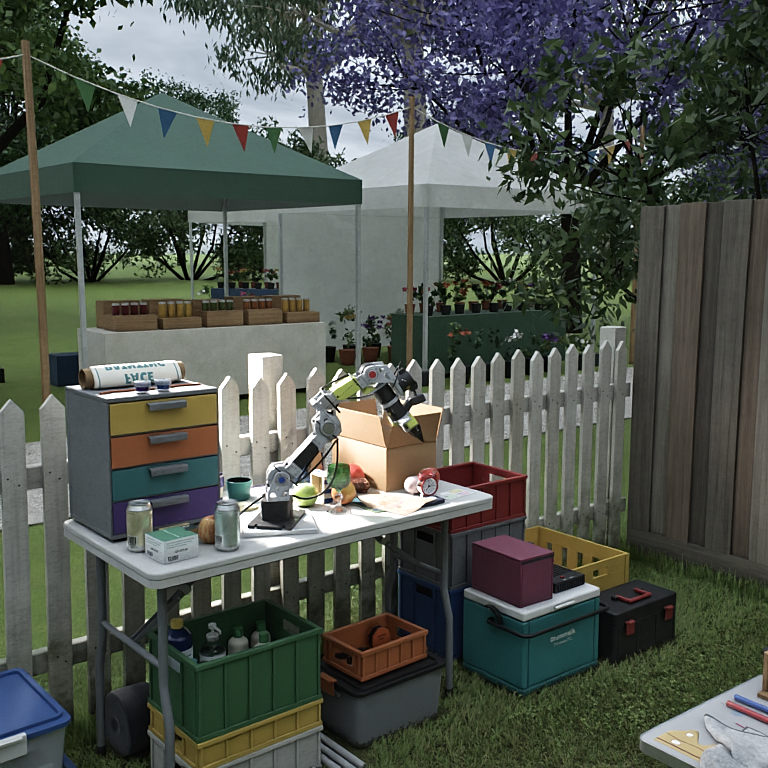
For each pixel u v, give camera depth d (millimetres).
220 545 2476
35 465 2814
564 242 7427
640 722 3057
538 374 4131
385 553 3689
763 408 4075
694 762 1680
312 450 2678
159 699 2663
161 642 2453
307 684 2697
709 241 4216
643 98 6038
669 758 1706
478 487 3441
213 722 2515
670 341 4411
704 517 4358
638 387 4555
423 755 2819
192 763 2523
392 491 3097
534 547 3299
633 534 4655
